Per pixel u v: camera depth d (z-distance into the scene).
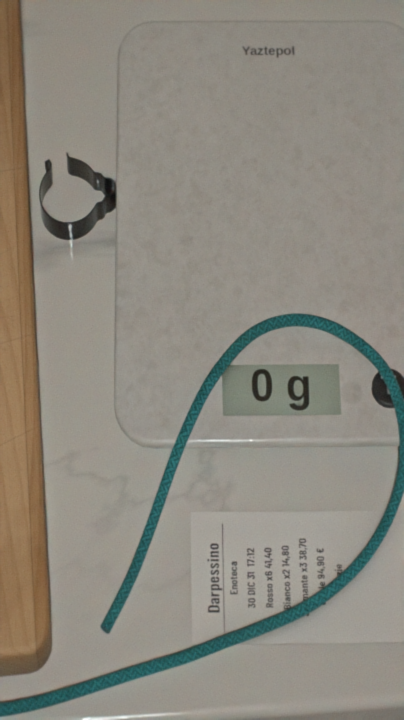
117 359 0.914
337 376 0.910
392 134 0.976
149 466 0.908
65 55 1.021
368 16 1.036
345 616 0.872
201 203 0.956
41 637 0.844
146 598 0.877
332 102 0.985
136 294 0.931
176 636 0.868
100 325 0.944
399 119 0.981
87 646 0.866
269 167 0.966
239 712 0.853
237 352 0.911
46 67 1.018
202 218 0.951
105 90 1.011
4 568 0.858
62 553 0.887
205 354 0.915
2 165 0.960
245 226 0.949
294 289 0.933
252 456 0.911
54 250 0.964
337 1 1.040
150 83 0.990
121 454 0.911
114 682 0.853
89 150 0.993
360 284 0.934
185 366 0.912
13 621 0.847
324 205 0.956
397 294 0.932
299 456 0.911
